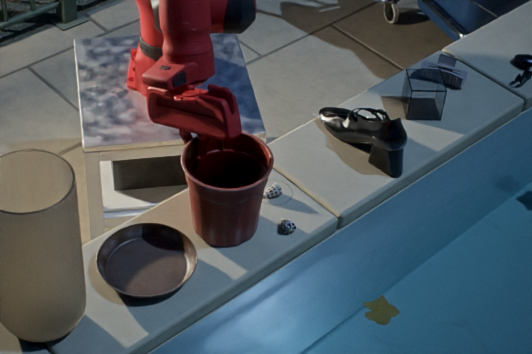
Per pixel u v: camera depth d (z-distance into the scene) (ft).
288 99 9.994
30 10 10.429
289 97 10.019
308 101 9.989
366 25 11.093
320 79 10.280
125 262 5.856
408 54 10.716
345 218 6.330
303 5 11.327
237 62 8.362
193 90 5.879
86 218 8.568
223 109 5.633
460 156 7.046
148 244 5.972
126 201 8.037
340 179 6.541
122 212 8.003
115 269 5.810
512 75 7.541
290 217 6.247
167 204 6.269
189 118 5.834
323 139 6.838
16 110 9.610
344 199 6.399
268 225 6.183
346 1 11.448
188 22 5.540
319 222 6.229
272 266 6.001
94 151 7.488
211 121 5.723
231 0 5.803
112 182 8.195
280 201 6.351
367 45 10.798
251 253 5.995
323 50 10.677
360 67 10.483
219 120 5.678
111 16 10.919
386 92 7.285
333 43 10.788
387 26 11.104
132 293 5.680
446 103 7.229
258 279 5.965
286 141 6.799
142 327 5.523
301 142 6.800
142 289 5.707
